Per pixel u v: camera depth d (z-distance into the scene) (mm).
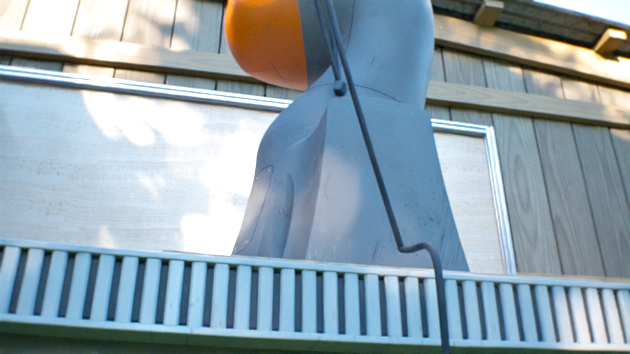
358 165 450
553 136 2437
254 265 327
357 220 428
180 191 1769
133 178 1753
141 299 308
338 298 333
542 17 2549
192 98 1912
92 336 311
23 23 2183
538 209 2254
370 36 583
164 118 1868
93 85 1838
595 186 2364
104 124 1811
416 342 327
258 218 504
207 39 2298
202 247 1706
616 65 2635
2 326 294
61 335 310
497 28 2578
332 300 328
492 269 1890
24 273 298
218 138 1880
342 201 433
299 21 620
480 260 1895
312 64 642
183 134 1858
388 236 428
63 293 300
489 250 1919
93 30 2209
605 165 2426
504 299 353
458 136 2102
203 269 320
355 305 330
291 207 491
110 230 1666
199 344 326
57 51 2091
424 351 344
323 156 446
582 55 2616
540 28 2611
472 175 2039
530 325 348
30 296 292
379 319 330
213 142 1869
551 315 358
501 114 2432
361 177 445
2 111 1752
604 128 2520
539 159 2366
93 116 1815
